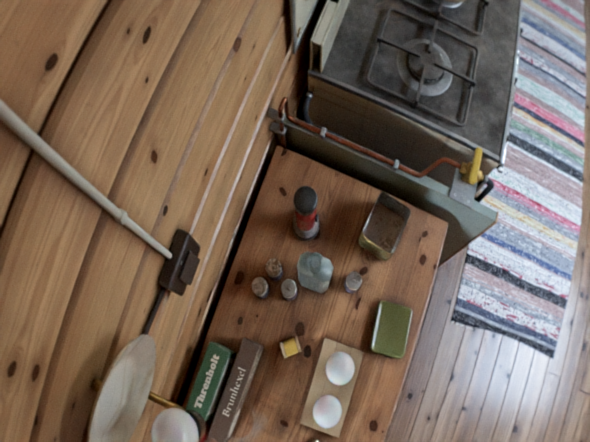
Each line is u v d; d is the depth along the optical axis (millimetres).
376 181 1064
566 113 1926
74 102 320
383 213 1008
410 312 944
